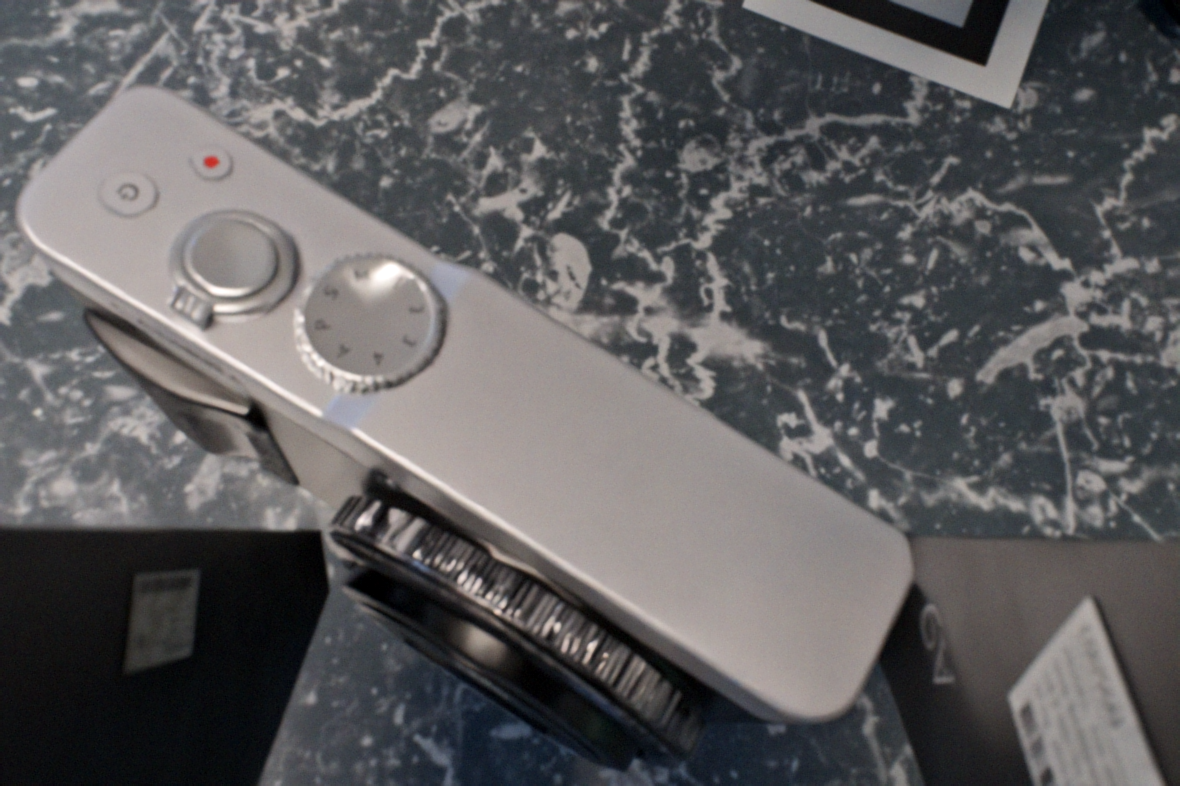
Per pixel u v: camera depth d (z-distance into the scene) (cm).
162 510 17.9
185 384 13.8
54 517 17.7
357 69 21.0
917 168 21.9
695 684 13.0
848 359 20.4
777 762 17.8
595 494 11.9
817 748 18.0
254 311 12.2
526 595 12.2
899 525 19.4
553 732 14.2
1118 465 20.3
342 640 17.6
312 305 12.2
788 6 22.8
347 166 20.4
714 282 20.5
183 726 9.7
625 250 20.5
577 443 12.1
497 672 12.5
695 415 12.4
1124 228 22.0
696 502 12.1
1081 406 20.6
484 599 12.2
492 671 12.5
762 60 22.3
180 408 14.4
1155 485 20.3
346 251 12.8
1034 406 20.5
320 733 17.1
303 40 21.1
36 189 12.6
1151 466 20.4
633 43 22.1
